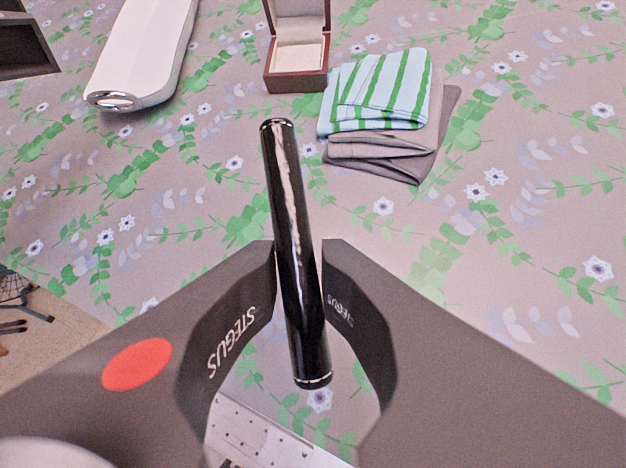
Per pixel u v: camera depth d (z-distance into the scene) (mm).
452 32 288
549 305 175
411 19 306
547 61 255
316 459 389
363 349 68
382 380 57
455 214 208
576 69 246
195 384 51
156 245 235
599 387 155
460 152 229
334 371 177
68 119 321
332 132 238
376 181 229
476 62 267
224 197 245
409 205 216
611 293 173
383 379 56
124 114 311
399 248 204
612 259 181
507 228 198
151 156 278
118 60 328
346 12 328
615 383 155
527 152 220
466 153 228
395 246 205
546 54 258
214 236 230
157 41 351
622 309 169
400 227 210
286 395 176
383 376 56
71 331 1014
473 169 221
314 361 77
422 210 213
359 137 224
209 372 60
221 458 390
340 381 175
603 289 174
